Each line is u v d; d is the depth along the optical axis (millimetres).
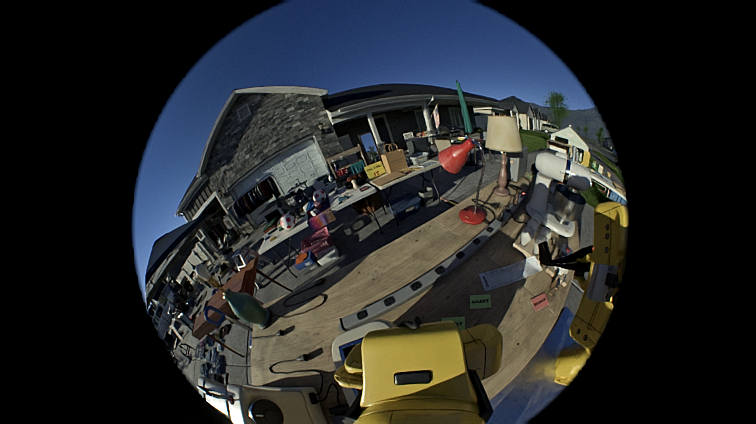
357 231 2424
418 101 5198
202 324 418
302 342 382
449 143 2622
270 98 3138
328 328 424
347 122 6437
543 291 239
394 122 7333
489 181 2419
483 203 707
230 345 897
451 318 342
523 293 283
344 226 2695
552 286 216
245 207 4226
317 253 2069
